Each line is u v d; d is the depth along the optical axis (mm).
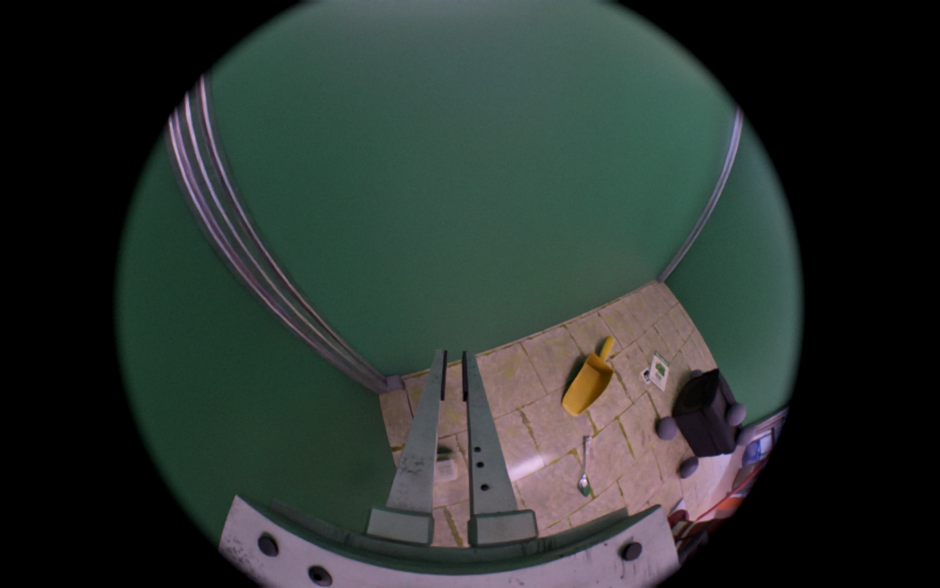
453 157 123
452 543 201
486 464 57
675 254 506
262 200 88
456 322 311
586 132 119
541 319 427
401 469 52
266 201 90
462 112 96
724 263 289
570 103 94
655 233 309
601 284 404
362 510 134
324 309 196
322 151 86
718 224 272
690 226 365
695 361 384
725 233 251
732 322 276
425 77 69
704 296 413
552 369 428
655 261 451
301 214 113
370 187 121
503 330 398
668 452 243
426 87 75
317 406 168
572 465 291
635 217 242
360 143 93
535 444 330
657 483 200
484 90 84
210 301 65
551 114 104
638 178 174
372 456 237
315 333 177
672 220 291
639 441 290
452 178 137
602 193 186
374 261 175
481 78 76
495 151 126
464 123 103
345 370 259
